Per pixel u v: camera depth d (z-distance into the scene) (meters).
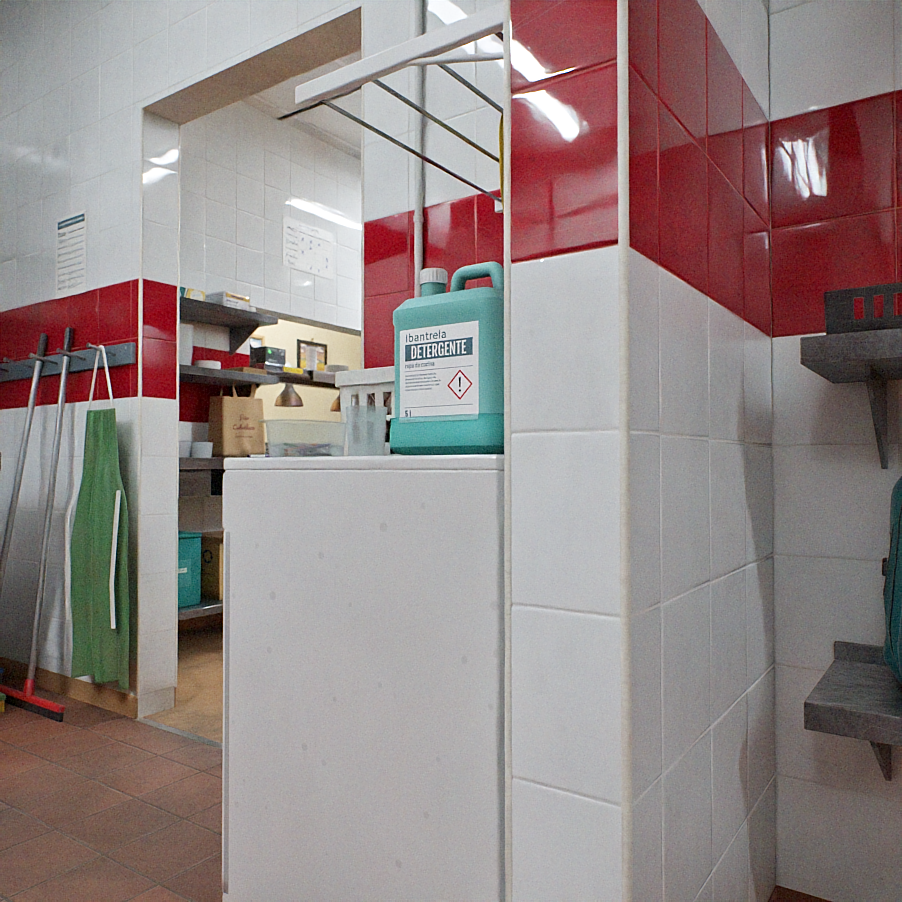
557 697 0.839
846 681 1.166
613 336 0.808
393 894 1.057
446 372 1.076
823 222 1.337
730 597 1.130
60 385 2.693
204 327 3.984
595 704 0.813
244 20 2.238
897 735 1.001
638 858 0.813
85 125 2.730
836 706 1.045
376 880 1.075
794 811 1.349
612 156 0.812
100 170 2.669
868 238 1.296
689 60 0.995
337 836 1.119
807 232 1.352
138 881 1.512
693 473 0.988
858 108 1.308
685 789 0.946
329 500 1.139
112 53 2.637
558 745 0.838
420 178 1.834
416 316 1.106
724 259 1.125
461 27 1.004
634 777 0.805
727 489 1.124
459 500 1.004
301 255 4.562
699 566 1.004
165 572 2.587
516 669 0.869
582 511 0.825
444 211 1.810
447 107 1.809
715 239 1.087
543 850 0.846
